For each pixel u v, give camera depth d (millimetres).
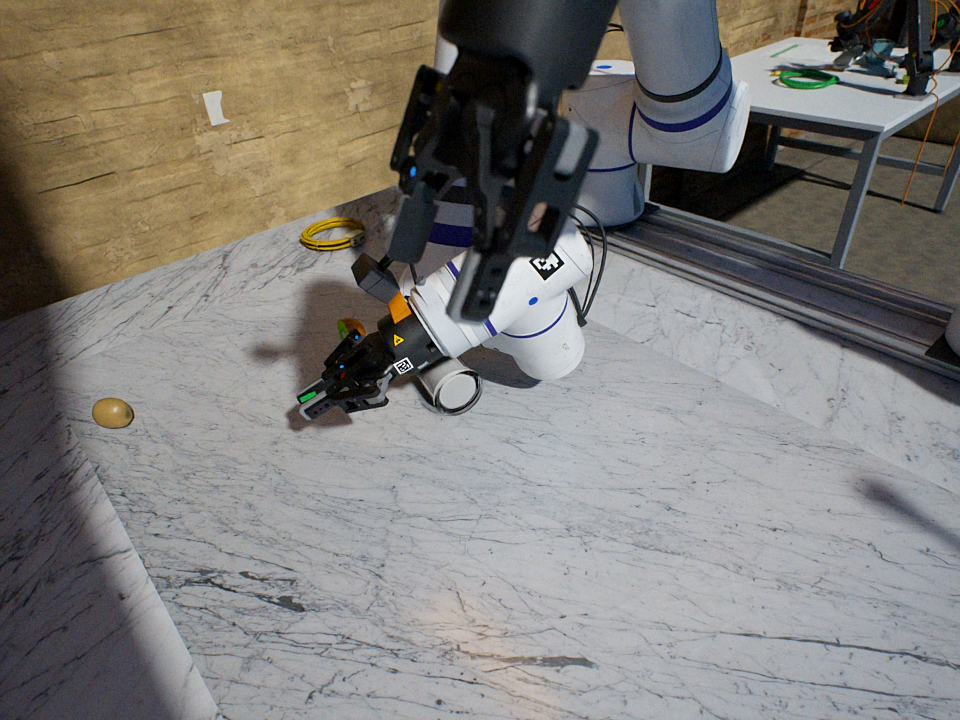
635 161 1234
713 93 1022
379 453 847
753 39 3288
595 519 735
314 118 1895
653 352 994
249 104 1758
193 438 895
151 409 955
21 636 660
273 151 1856
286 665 615
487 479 797
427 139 327
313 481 813
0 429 940
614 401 904
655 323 1061
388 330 699
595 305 1119
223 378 1009
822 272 1108
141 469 851
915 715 544
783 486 758
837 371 929
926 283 2647
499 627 633
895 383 899
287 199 1947
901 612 620
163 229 1742
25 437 922
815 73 2642
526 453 830
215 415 934
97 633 657
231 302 1209
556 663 600
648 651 604
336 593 677
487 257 292
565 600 653
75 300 1256
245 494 802
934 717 542
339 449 858
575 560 691
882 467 772
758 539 699
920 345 917
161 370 1038
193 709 587
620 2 865
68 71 1466
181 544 743
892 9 3991
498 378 964
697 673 584
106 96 1536
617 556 692
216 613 666
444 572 689
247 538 744
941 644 592
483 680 591
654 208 1355
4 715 594
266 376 1006
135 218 1685
